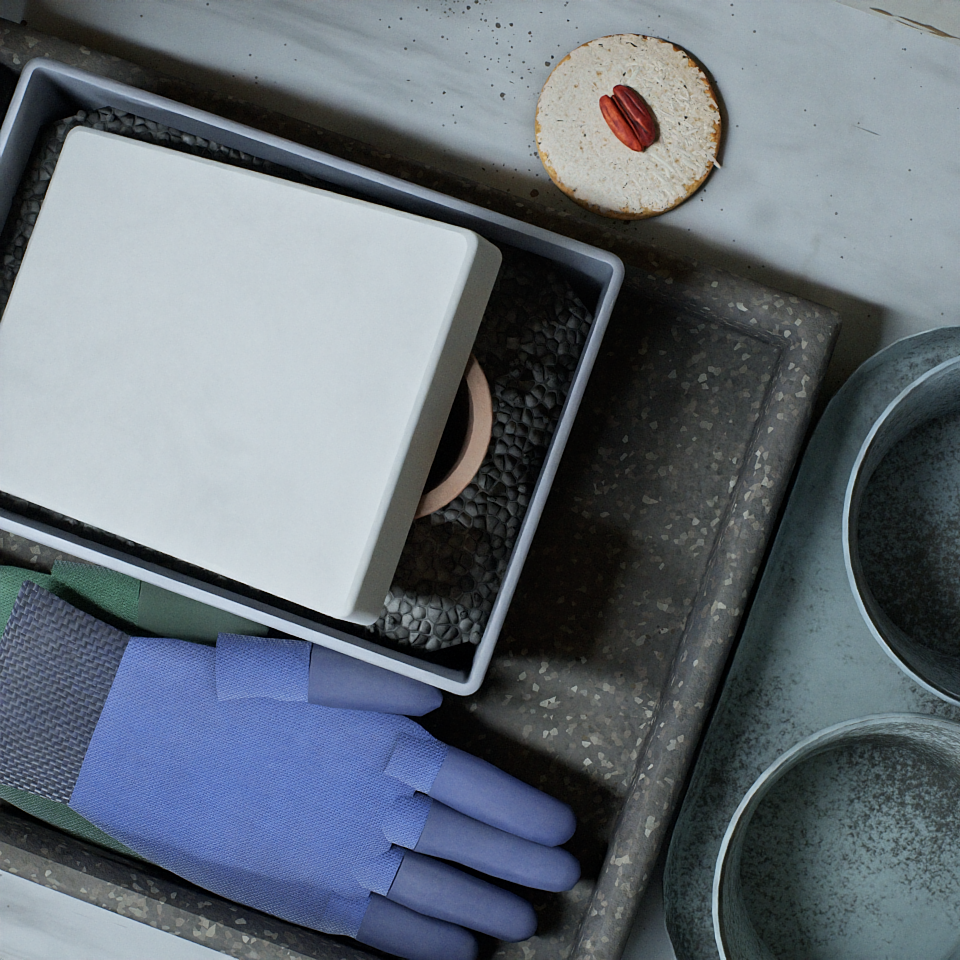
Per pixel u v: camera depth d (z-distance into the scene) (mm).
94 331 724
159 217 721
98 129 761
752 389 832
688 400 832
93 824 806
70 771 796
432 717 830
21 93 736
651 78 842
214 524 692
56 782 798
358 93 857
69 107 788
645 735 826
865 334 850
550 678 829
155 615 792
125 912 793
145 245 721
